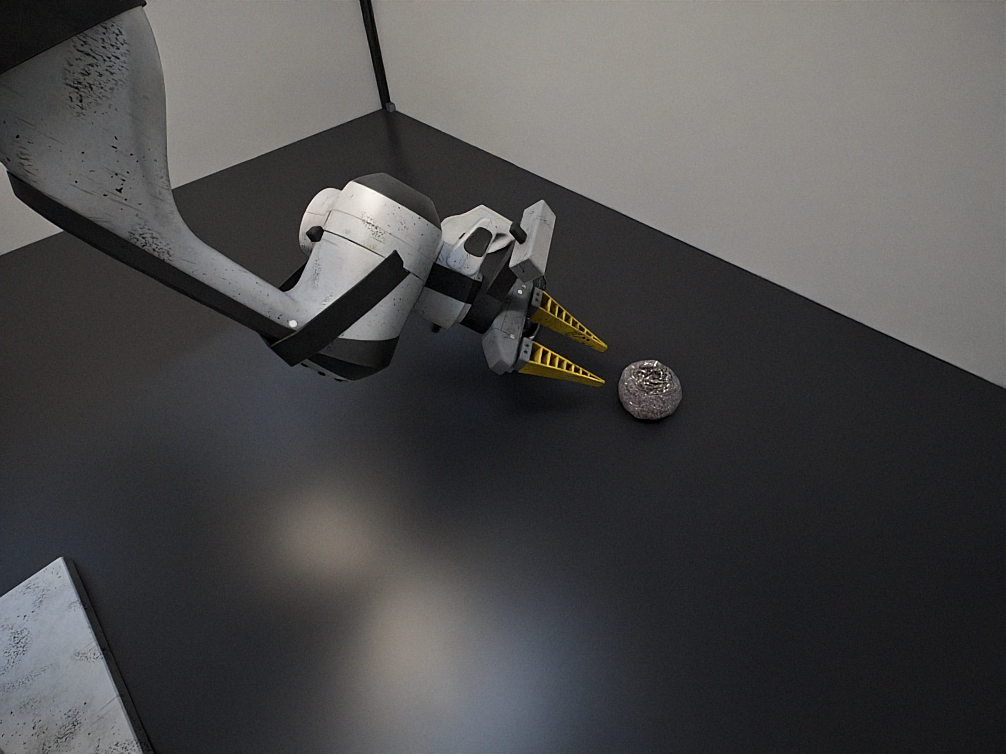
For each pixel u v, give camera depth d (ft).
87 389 2.060
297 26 3.180
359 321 1.164
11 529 1.658
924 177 1.797
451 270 1.485
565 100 2.728
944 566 1.555
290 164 3.367
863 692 1.336
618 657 1.395
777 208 2.249
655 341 2.222
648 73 2.300
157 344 2.232
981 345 1.993
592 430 1.906
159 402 2.012
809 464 1.800
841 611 1.470
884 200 1.930
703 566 1.561
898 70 1.673
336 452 1.848
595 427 1.915
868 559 1.571
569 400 2.003
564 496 1.723
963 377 2.069
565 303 2.398
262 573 1.556
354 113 3.830
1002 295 1.843
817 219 2.153
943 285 1.961
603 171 2.836
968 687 1.341
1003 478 1.757
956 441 1.861
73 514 1.692
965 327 1.995
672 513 1.679
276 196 3.087
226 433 1.909
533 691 1.342
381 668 1.381
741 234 2.455
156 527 1.659
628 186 2.774
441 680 1.361
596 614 1.470
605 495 1.725
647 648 1.409
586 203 3.006
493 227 1.519
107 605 1.496
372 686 1.353
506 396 2.019
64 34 0.626
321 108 3.607
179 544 1.620
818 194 2.089
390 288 1.185
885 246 2.025
